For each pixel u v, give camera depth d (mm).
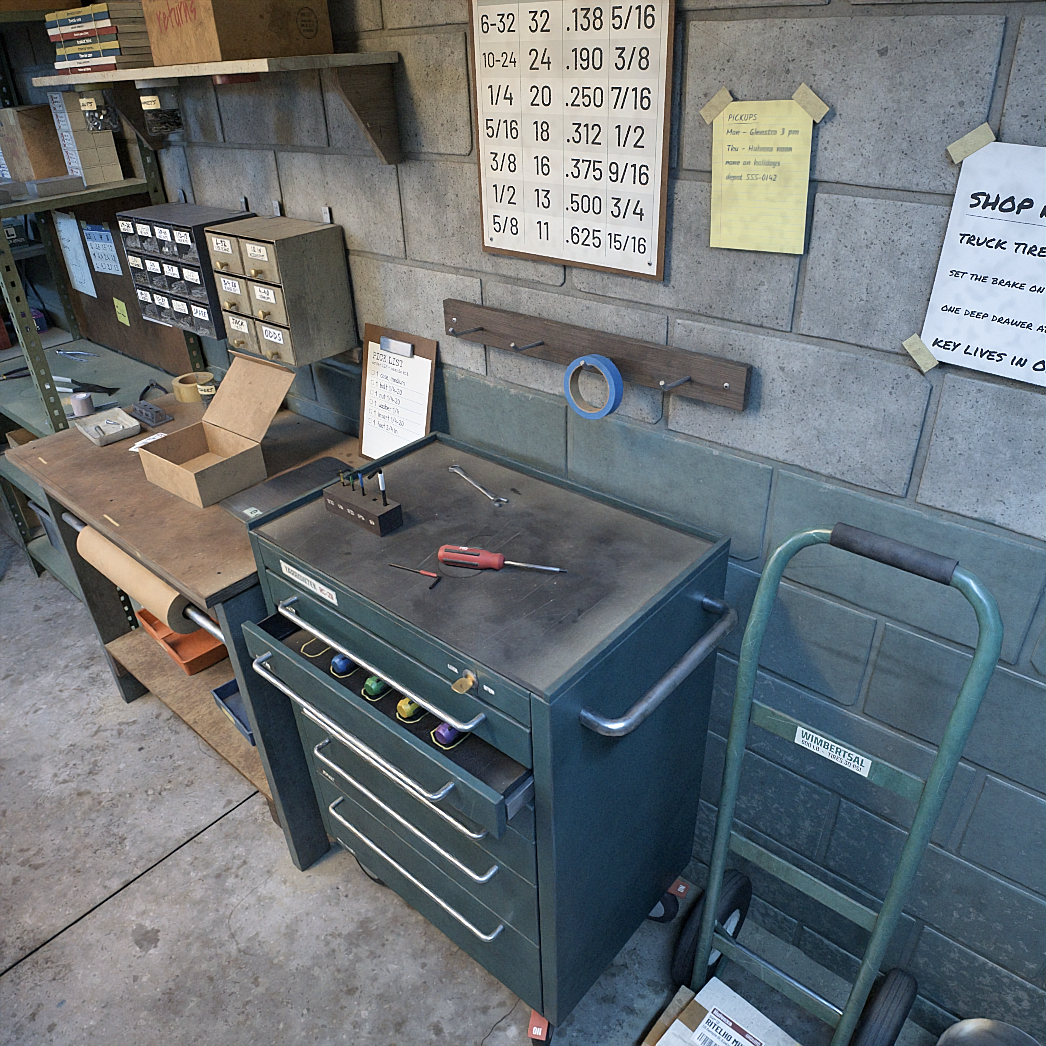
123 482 1809
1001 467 1012
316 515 1411
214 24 1261
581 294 1352
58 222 2625
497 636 1108
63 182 1964
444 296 1567
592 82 1154
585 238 1279
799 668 1369
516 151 1295
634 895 1488
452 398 1681
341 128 1560
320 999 1634
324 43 1392
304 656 1409
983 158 876
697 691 1385
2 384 2530
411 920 1785
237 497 1667
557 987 1341
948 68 868
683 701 1349
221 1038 1568
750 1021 1326
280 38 1338
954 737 888
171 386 2437
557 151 1244
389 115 1429
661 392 1323
